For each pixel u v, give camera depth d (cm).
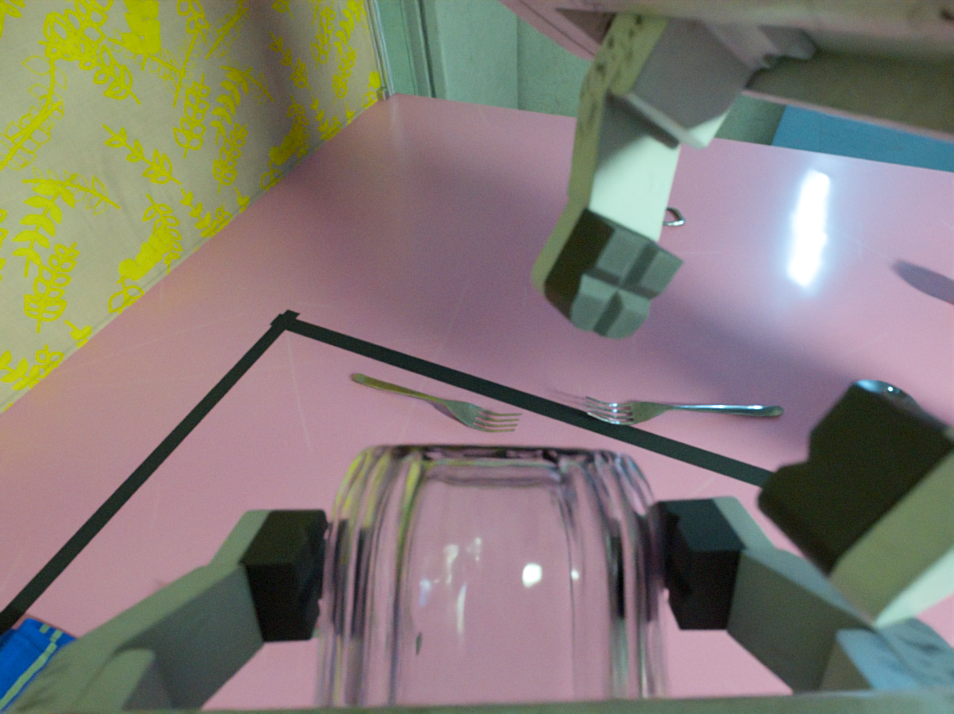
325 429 52.8
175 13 61.8
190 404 56.0
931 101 6.5
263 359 59.5
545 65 202.2
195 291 68.0
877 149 212.6
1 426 55.7
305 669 39.0
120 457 52.2
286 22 76.8
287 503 47.9
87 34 54.2
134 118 61.0
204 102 68.5
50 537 47.1
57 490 50.2
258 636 8.8
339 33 87.3
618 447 49.4
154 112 62.9
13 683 38.8
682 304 60.9
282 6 75.4
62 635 40.7
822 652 7.4
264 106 77.5
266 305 65.4
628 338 58.1
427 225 74.1
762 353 55.5
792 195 73.2
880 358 54.1
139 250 66.2
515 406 53.1
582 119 8.9
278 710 5.2
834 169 76.7
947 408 49.8
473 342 59.2
